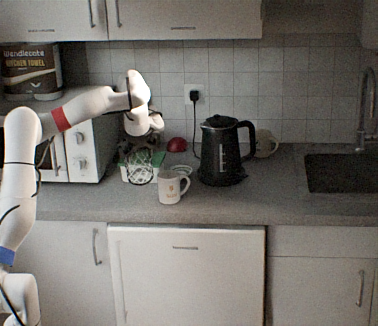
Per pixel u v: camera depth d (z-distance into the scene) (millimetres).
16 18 2149
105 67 2537
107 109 1665
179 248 2140
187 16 2086
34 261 2276
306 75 2464
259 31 2081
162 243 2138
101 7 2103
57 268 2278
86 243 2219
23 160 1552
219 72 2497
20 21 2152
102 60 2526
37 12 2132
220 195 2185
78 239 2215
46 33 2160
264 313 2352
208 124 2284
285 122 2556
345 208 2066
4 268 1502
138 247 2155
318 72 2454
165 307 2251
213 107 2561
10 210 1502
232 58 2467
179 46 2469
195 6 2069
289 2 2364
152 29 2116
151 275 2199
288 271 2181
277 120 2556
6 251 1499
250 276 2158
